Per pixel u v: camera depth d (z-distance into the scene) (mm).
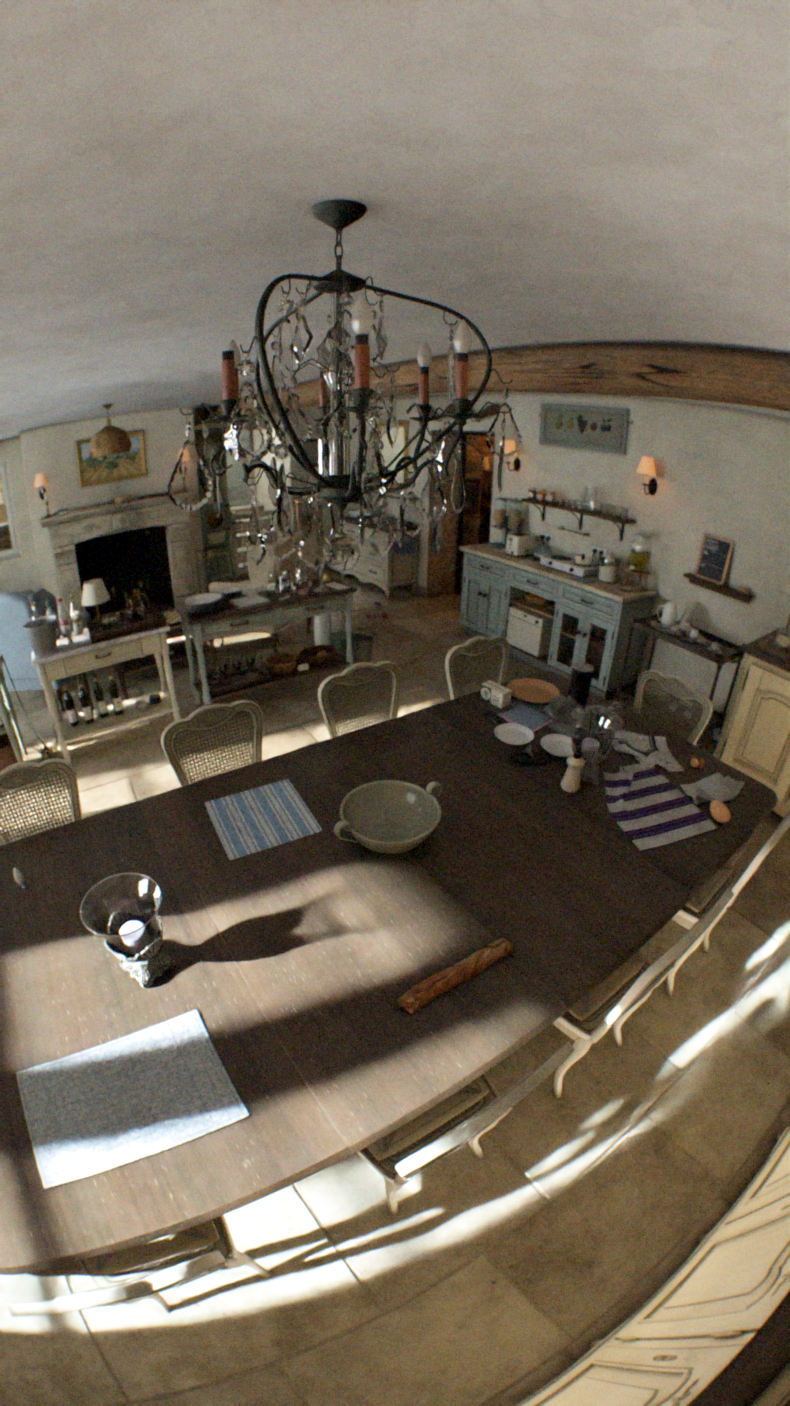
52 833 1676
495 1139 1452
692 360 1470
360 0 155
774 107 167
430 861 1615
